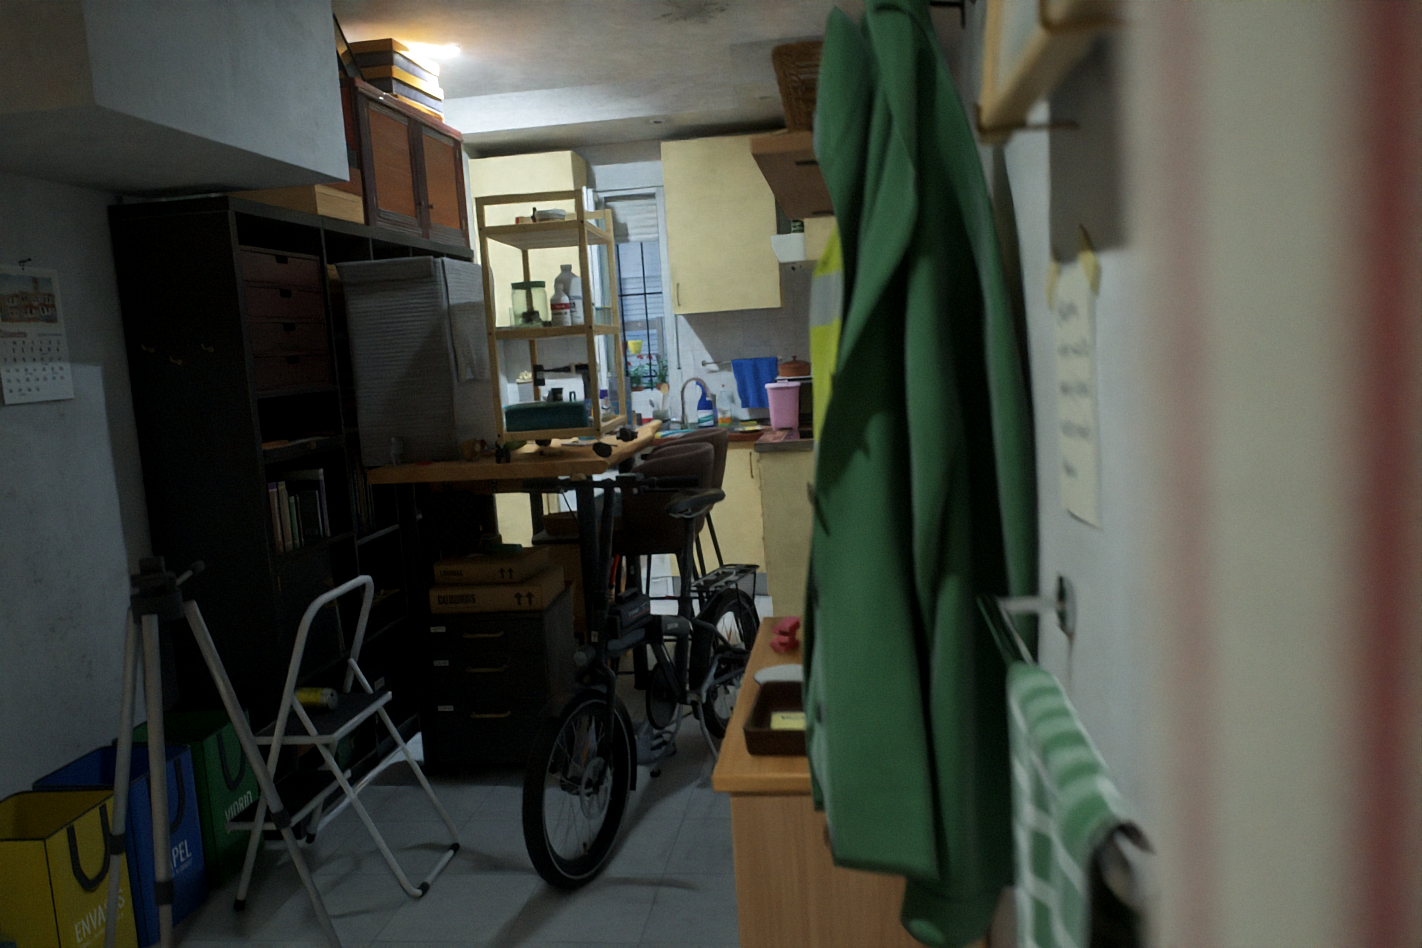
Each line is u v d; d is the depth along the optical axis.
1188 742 0.108
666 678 3.333
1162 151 0.103
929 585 0.866
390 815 3.356
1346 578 0.077
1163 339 0.108
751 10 4.487
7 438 2.657
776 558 5.193
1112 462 0.574
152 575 2.035
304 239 3.535
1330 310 0.075
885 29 0.839
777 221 5.942
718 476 4.569
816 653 0.979
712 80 5.488
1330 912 0.083
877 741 0.865
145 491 3.140
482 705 3.558
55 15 2.080
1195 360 0.099
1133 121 0.123
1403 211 0.069
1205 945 0.109
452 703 3.571
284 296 3.549
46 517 2.771
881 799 0.870
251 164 2.795
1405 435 0.071
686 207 5.881
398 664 4.074
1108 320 0.567
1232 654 0.096
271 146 2.729
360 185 3.796
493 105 5.639
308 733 2.780
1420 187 0.067
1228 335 0.092
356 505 3.778
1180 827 0.114
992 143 0.688
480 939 2.605
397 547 4.015
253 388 3.082
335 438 3.543
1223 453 0.095
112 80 2.145
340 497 3.634
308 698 2.921
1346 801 0.080
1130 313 0.521
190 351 3.068
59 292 2.843
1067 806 0.403
